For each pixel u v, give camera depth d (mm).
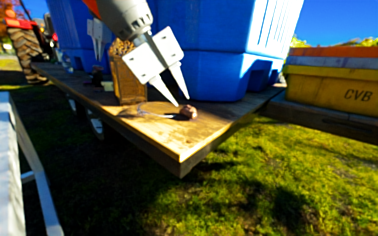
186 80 649
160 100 659
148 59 353
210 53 567
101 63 1353
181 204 804
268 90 1058
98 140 1356
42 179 745
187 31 563
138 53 340
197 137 362
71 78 1097
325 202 862
